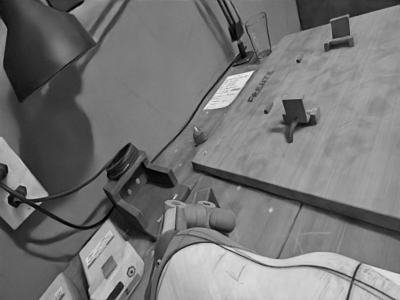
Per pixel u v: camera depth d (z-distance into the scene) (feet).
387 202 0.774
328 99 1.289
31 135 1.509
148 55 2.014
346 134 1.060
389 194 0.788
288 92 1.550
